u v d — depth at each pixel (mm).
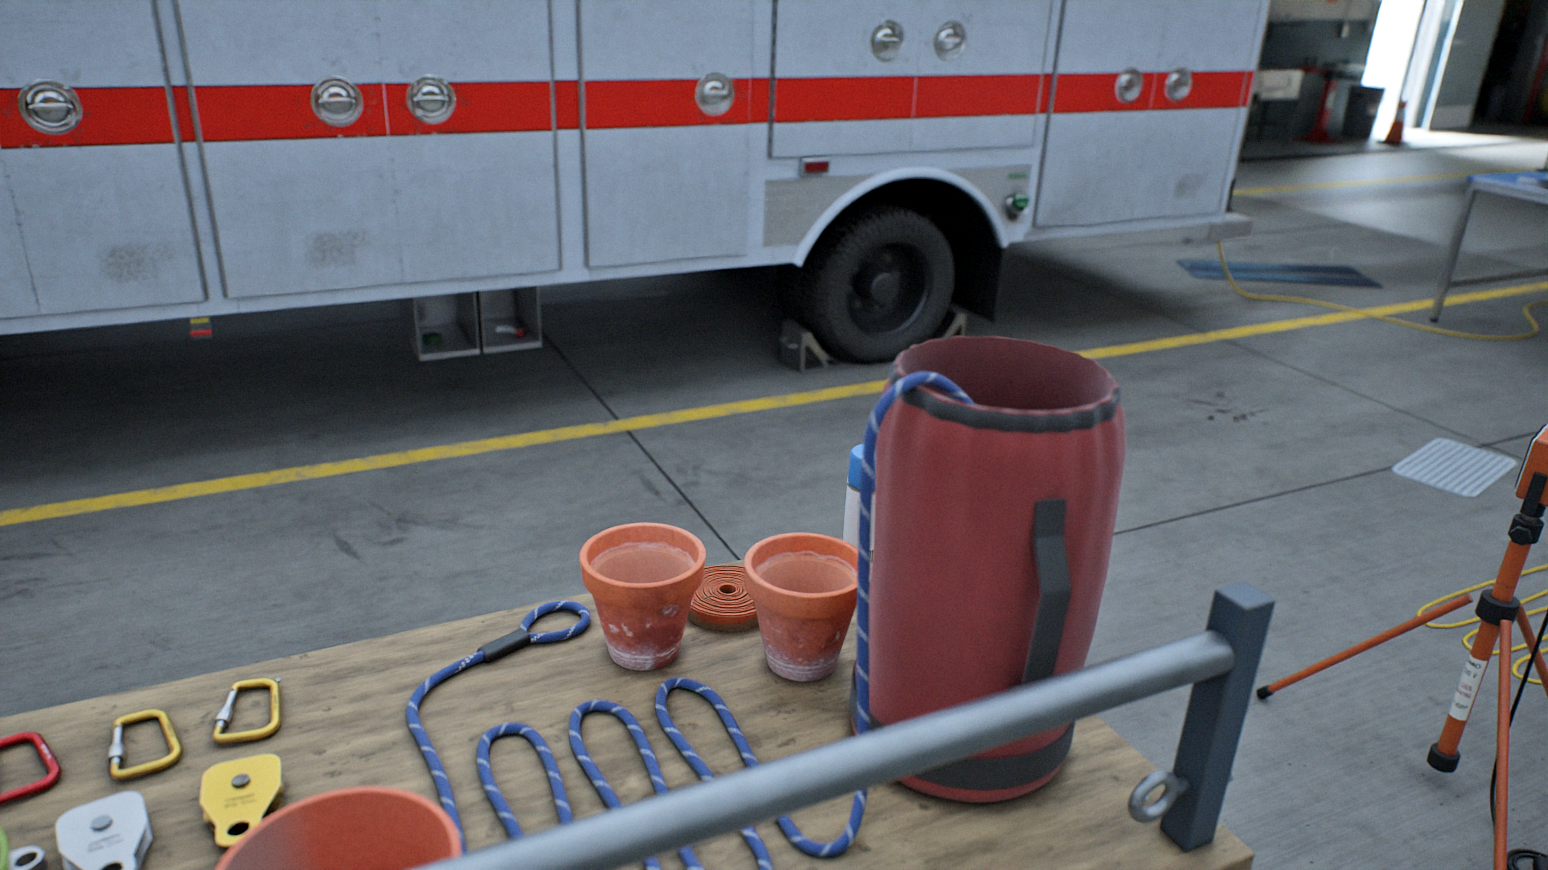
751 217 4288
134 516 3431
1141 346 5307
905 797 1196
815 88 4182
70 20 3102
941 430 1038
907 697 1169
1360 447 4280
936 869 1104
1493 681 2892
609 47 3786
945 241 4868
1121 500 3783
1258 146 11370
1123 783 1229
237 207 3469
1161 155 5072
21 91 3114
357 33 3430
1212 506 3766
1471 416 4623
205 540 3313
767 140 4193
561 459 3919
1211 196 5312
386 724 1275
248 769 1158
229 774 1150
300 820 985
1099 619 3094
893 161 4473
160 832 1112
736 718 1308
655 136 3979
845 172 4395
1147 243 7263
